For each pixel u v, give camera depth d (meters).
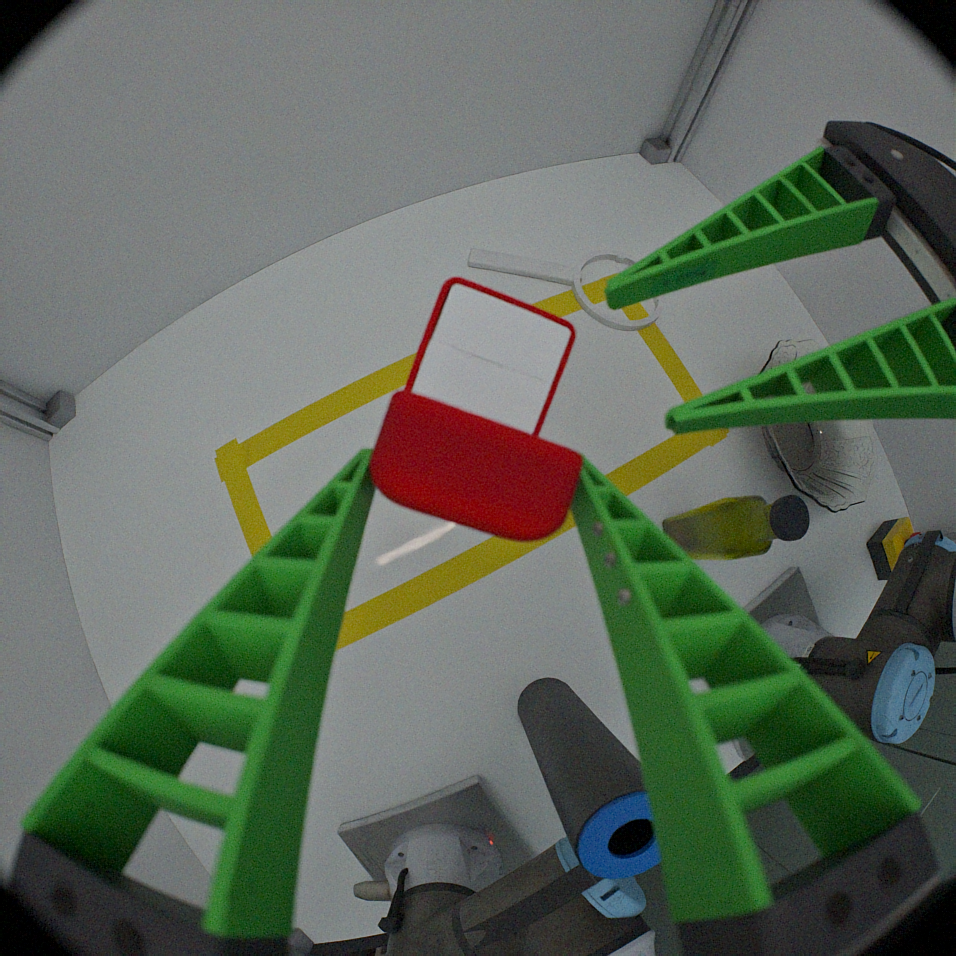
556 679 0.391
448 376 0.136
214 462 0.432
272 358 0.461
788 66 0.274
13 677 0.226
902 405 0.078
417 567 0.419
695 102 0.432
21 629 0.269
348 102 0.320
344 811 0.357
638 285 0.116
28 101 0.098
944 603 0.206
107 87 0.150
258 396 0.450
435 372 0.135
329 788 0.362
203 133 0.264
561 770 0.215
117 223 0.286
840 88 0.235
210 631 0.059
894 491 0.464
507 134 0.458
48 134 0.143
